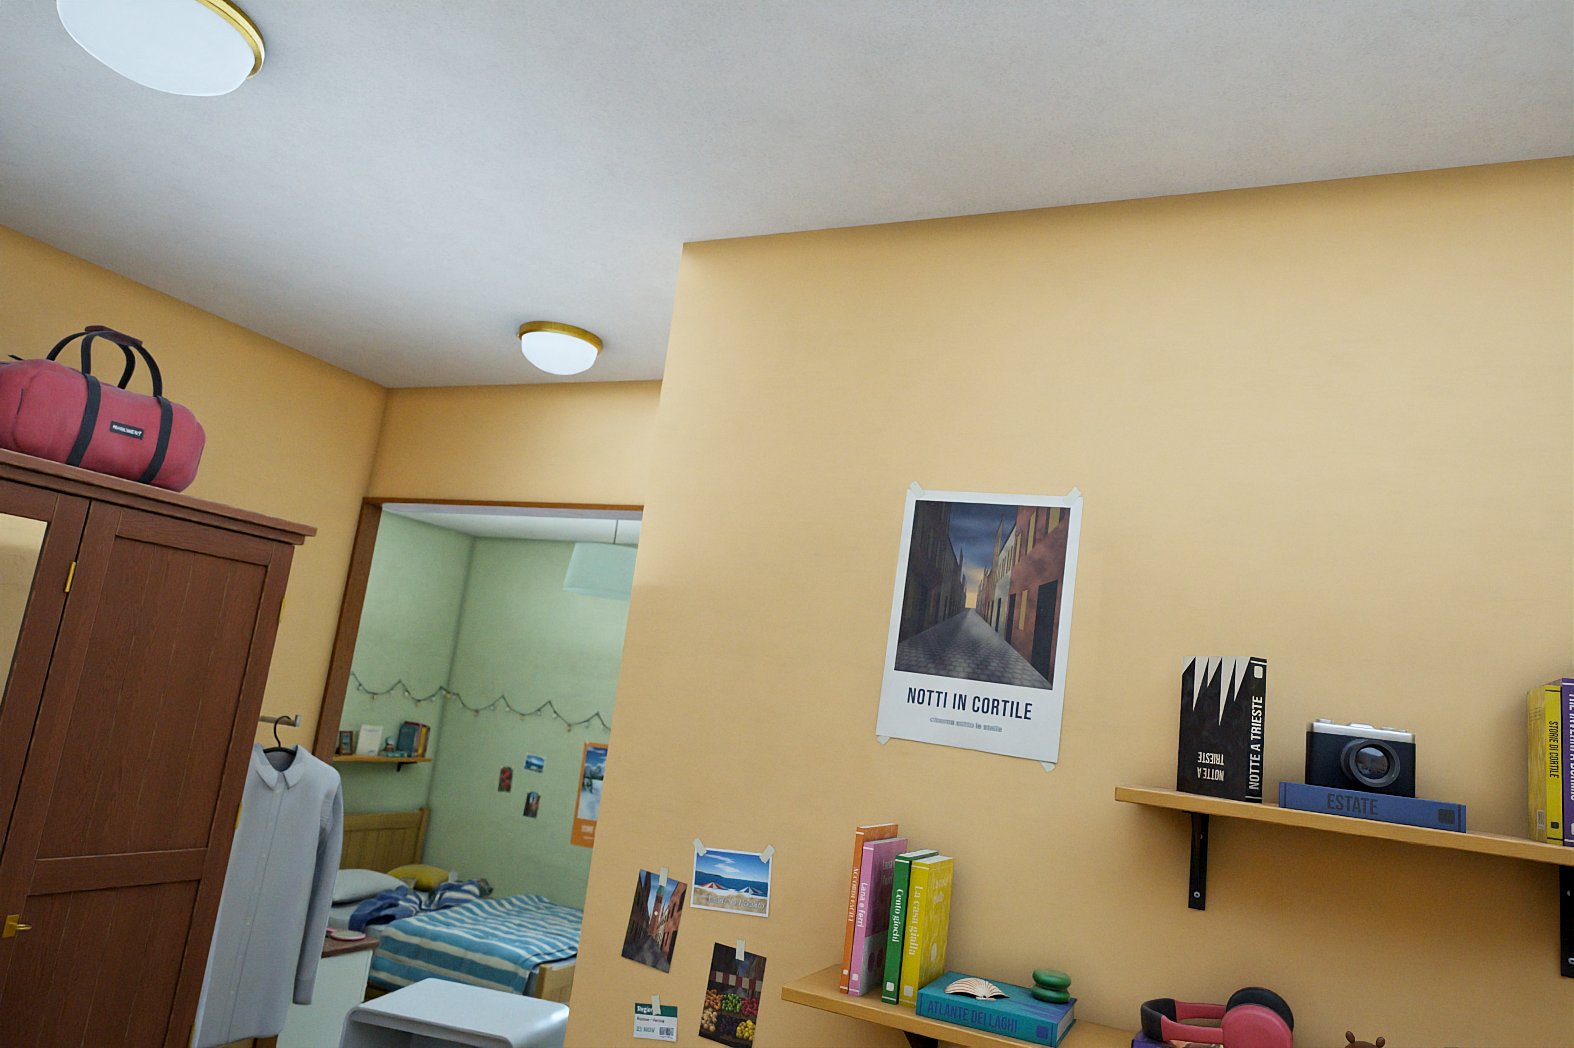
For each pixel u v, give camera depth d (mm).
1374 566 1523
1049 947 1594
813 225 2032
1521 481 1470
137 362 2849
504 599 6976
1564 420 1465
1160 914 1541
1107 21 1367
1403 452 1539
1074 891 1596
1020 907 1624
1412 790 1381
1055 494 1740
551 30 1527
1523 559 1449
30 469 2062
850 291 1987
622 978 1878
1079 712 1649
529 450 3291
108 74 1801
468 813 6725
